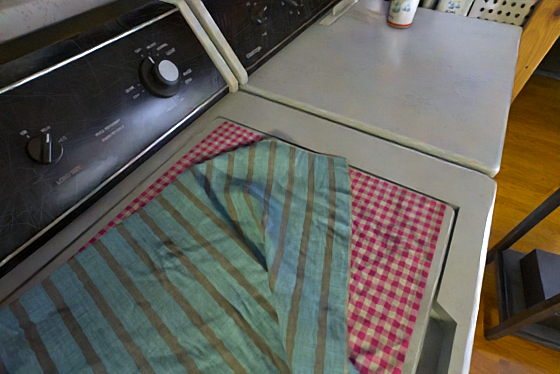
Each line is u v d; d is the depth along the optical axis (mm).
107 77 480
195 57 594
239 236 415
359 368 326
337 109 626
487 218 459
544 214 1099
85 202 451
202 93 601
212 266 391
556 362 1169
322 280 387
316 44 808
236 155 507
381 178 512
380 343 343
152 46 534
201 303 367
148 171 509
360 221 447
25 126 406
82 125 452
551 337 1082
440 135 579
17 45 547
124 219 443
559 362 1169
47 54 443
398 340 344
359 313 363
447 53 787
